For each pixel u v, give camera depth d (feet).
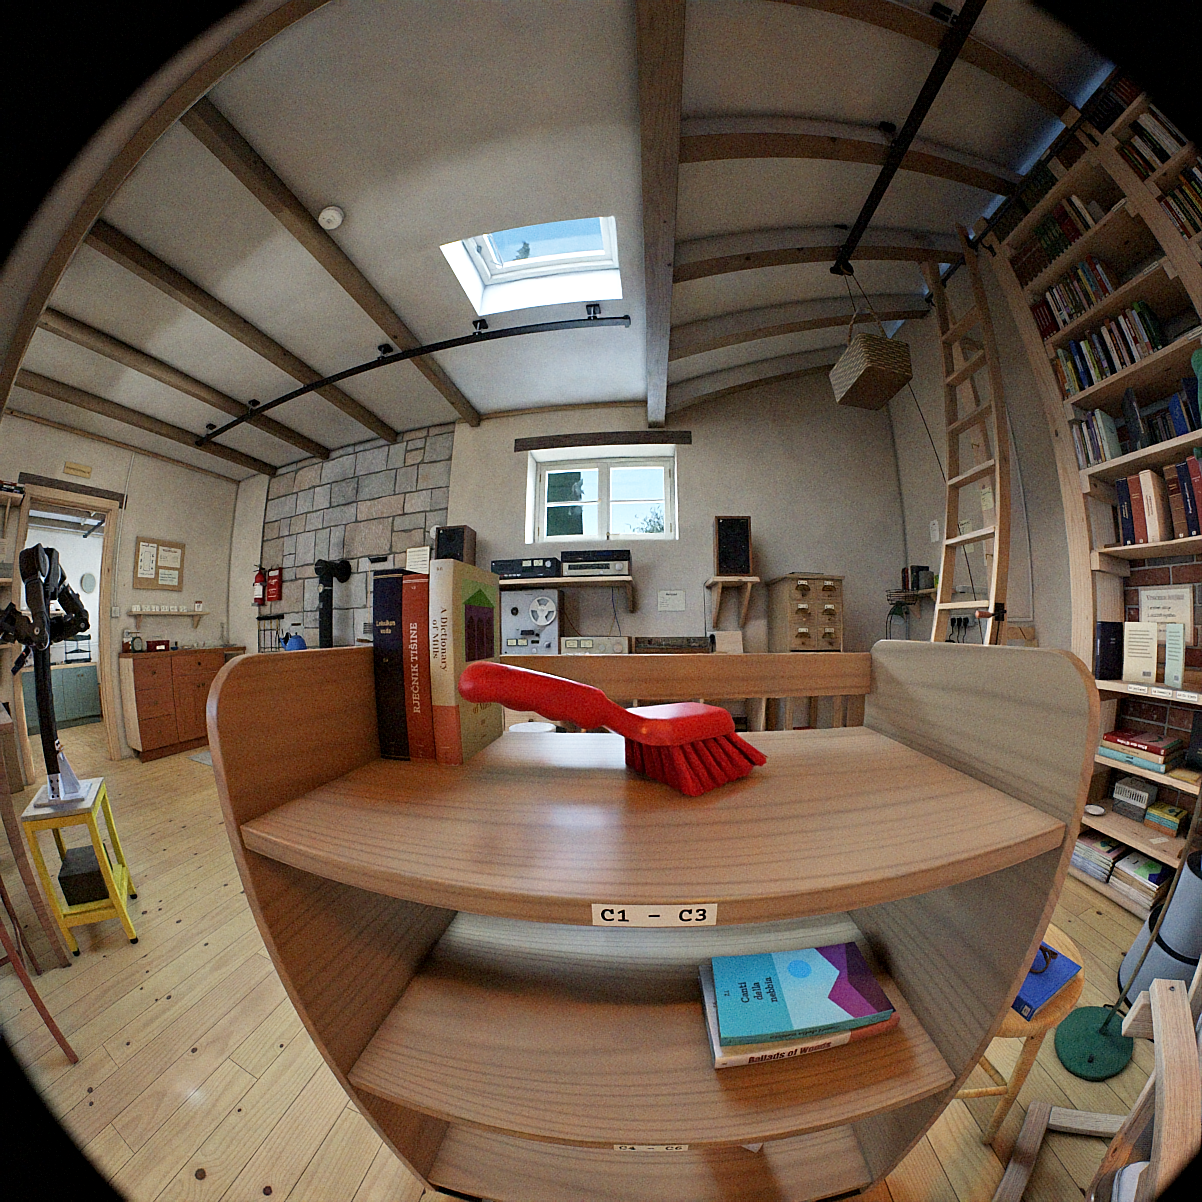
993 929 0.834
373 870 0.702
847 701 9.603
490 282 5.623
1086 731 0.637
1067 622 4.382
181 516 7.507
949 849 0.717
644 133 2.153
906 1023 1.045
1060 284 2.281
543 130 2.331
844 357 4.554
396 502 9.696
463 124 2.007
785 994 1.254
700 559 9.558
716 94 1.917
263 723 0.860
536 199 3.420
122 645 5.552
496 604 1.846
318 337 5.042
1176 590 2.218
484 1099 0.849
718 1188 0.924
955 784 1.062
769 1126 0.754
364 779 1.192
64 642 5.837
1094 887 2.615
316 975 0.842
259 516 9.839
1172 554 2.150
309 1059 1.559
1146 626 2.356
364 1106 0.761
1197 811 0.855
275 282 3.316
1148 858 2.265
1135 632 2.507
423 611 1.398
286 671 0.967
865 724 1.926
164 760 6.193
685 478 9.480
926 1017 1.003
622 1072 1.036
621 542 9.590
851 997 1.163
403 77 1.097
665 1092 0.944
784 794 1.164
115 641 5.339
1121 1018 0.921
